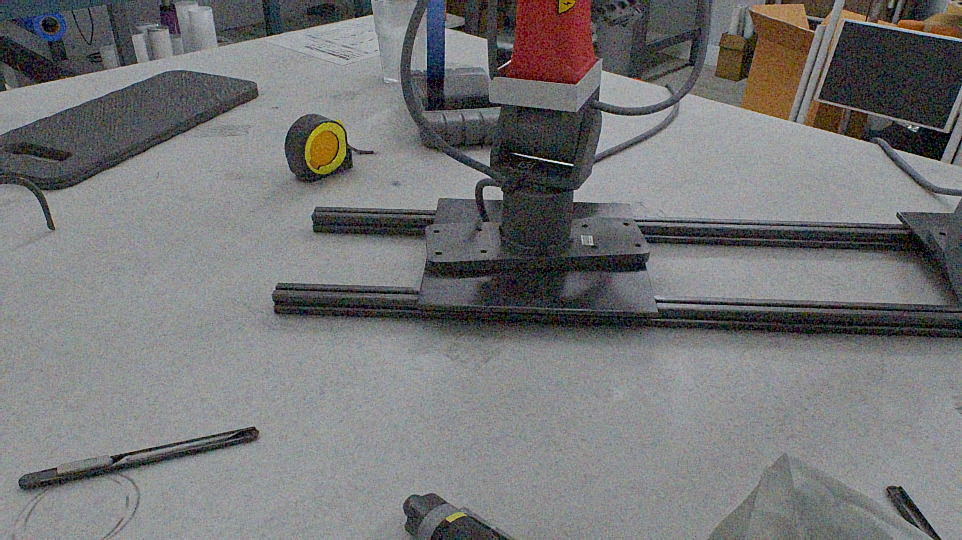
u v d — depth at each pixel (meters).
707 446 0.530
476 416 0.553
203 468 0.508
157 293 0.685
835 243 0.762
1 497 0.486
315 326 0.645
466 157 0.612
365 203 0.840
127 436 0.532
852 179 0.908
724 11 3.739
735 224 0.770
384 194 0.860
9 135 0.953
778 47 2.901
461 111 0.981
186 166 0.918
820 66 2.097
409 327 0.645
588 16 0.613
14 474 0.502
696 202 0.852
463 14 4.332
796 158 0.959
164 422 0.545
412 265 0.730
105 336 0.630
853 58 2.037
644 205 0.844
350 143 0.985
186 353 0.612
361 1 1.572
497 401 0.567
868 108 2.030
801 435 0.541
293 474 0.504
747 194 0.870
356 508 0.481
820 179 0.907
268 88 1.165
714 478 0.505
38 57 2.737
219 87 1.118
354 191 0.866
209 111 1.043
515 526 0.470
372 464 0.512
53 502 0.483
